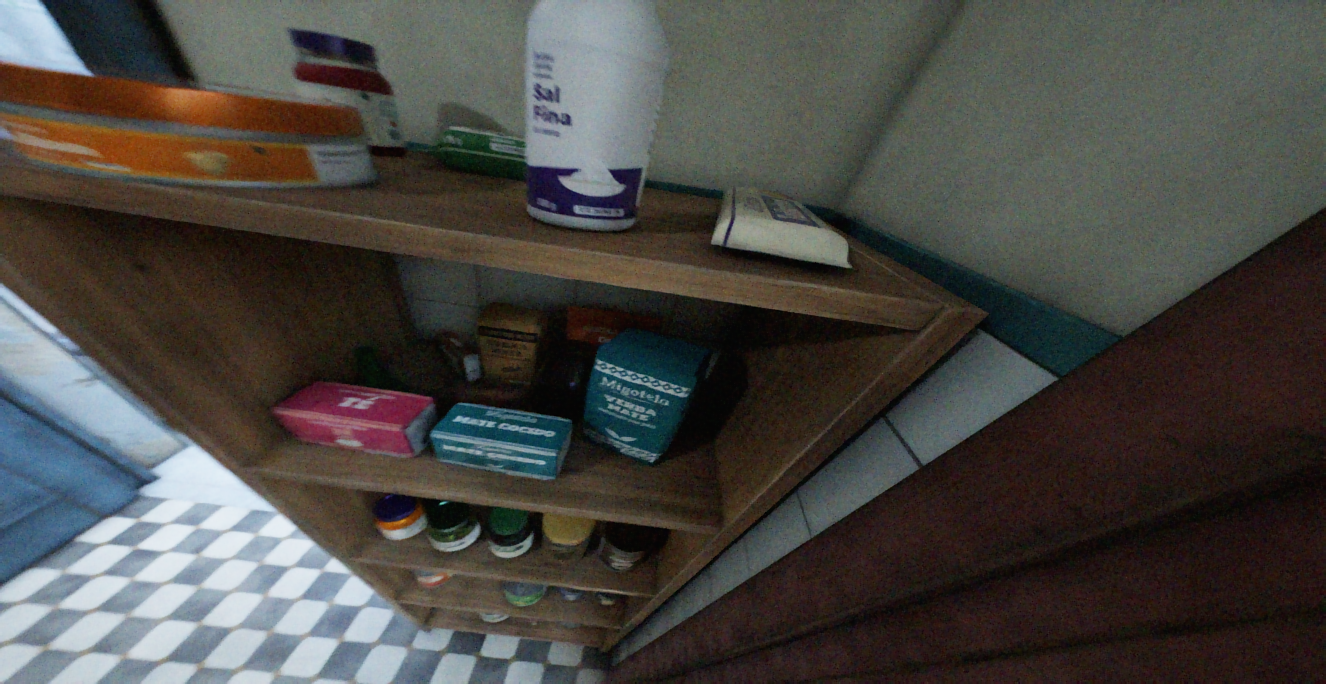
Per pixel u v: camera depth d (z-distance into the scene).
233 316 0.355
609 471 0.470
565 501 0.424
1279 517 0.114
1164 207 0.158
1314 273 0.109
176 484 1.450
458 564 0.648
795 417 0.321
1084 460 0.150
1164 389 0.133
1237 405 0.117
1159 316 0.140
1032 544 0.160
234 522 1.359
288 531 1.358
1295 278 0.112
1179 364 0.131
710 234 0.265
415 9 0.364
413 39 0.380
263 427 0.415
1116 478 0.139
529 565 0.664
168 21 0.385
